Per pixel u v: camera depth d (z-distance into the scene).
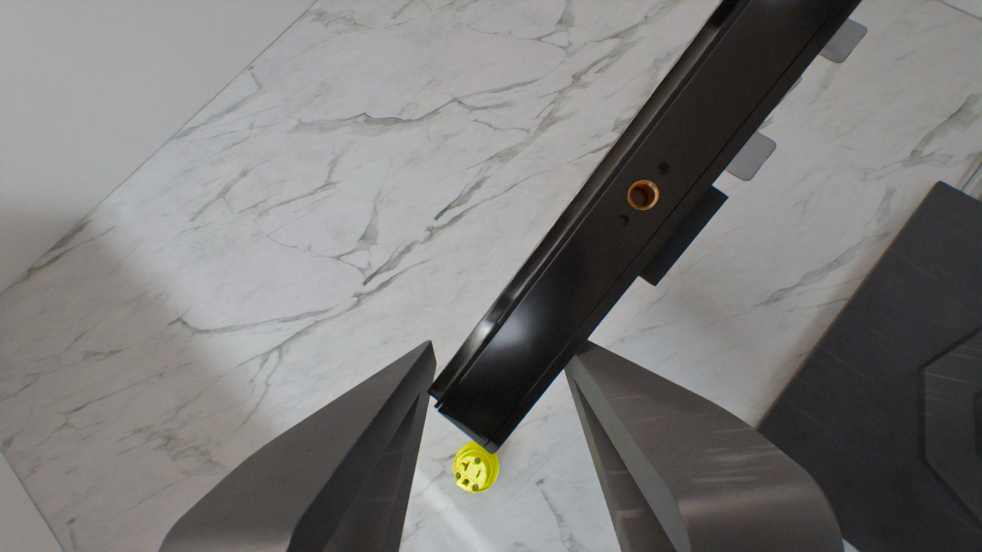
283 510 0.063
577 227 0.103
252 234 0.588
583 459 0.467
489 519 0.462
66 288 0.598
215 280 0.575
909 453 0.404
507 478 0.470
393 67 0.635
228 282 0.572
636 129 0.101
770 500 0.056
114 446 0.530
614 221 0.101
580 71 0.597
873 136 0.525
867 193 0.508
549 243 0.106
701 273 0.505
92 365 0.563
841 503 0.400
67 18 0.481
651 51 0.592
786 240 0.504
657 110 0.100
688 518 0.056
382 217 0.572
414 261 0.550
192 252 0.591
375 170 0.592
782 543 0.054
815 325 0.476
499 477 0.471
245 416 0.522
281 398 0.523
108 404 0.546
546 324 0.105
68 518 0.514
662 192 0.099
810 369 0.432
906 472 0.401
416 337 0.523
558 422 0.479
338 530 0.094
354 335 0.533
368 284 0.549
